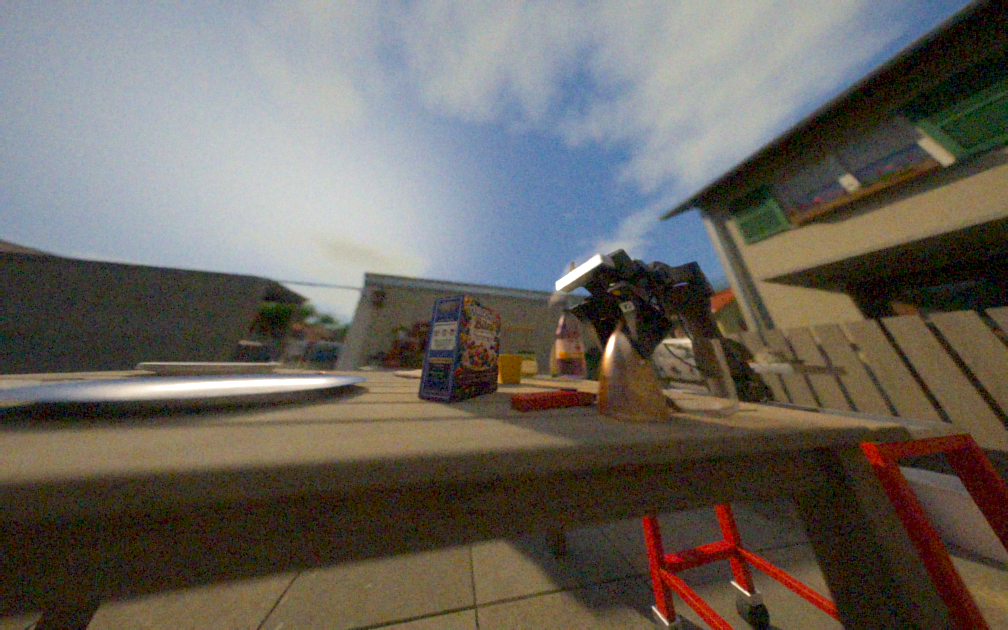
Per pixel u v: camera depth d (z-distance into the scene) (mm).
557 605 502
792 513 858
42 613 88
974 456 301
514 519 138
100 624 439
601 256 263
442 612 481
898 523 194
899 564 179
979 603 538
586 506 151
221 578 102
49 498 78
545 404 226
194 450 105
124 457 96
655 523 485
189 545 103
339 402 229
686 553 492
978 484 297
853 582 192
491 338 360
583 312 298
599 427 168
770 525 787
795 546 695
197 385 283
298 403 220
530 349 3374
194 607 474
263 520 112
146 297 2415
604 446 134
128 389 229
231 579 103
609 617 482
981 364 918
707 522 790
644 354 220
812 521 217
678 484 173
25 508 76
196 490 87
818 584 573
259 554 107
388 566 582
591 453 131
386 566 582
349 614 471
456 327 278
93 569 95
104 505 81
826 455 214
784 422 205
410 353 2966
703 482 178
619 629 460
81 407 175
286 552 110
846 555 197
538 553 638
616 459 133
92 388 211
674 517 811
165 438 119
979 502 295
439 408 215
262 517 112
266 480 93
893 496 237
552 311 3726
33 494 78
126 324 2291
